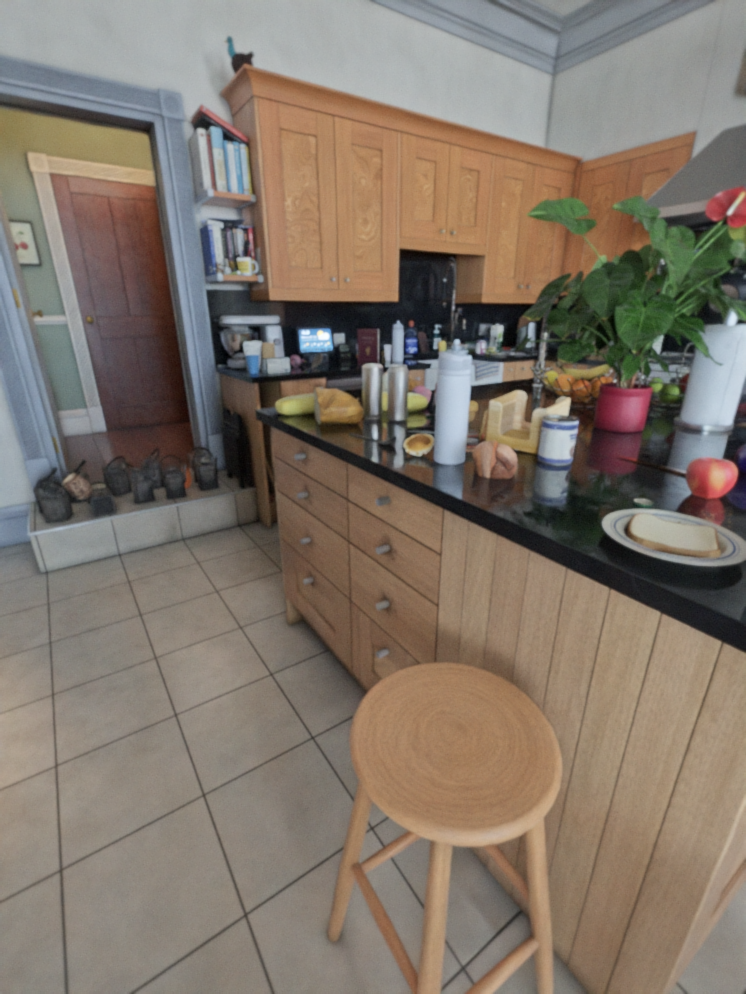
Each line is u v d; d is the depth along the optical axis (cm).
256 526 291.3
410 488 99.0
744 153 260.9
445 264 374.7
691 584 59.4
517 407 126.9
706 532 68.4
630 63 332.7
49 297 377.9
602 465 105.3
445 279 351.7
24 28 212.5
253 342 274.2
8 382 246.2
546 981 85.9
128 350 419.0
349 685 167.0
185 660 179.2
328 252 286.5
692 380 136.8
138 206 391.3
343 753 141.3
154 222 400.7
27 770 136.5
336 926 96.4
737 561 61.2
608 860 80.1
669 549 64.9
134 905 105.3
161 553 259.0
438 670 83.6
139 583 230.4
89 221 376.7
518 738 70.6
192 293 280.7
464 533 93.0
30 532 232.7
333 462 133.3
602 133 357.3
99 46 227.7
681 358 313.2
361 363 306.2
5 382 245.3
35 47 216.1
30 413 255.3
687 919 69.8
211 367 300.1
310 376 271.2
